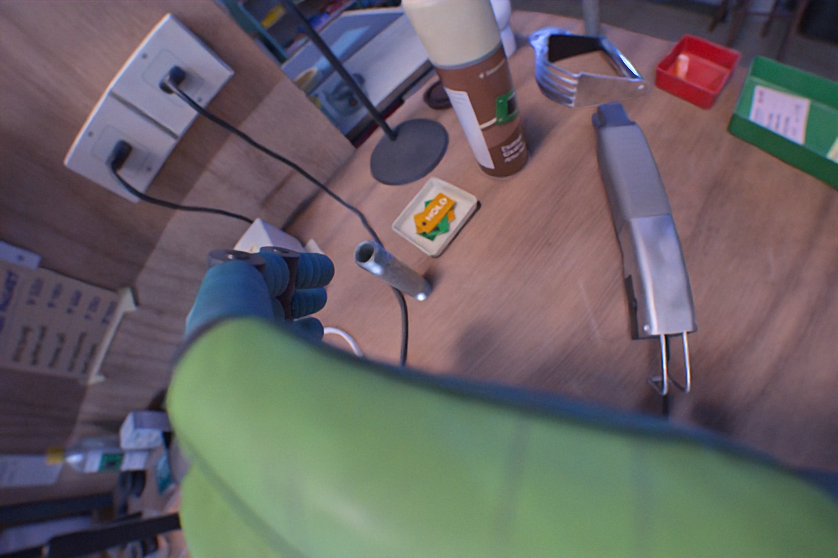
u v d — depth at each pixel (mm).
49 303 222
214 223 346
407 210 320
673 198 210
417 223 309
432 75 1654
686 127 222
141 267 301
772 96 177
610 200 207
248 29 1855
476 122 228
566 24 348
